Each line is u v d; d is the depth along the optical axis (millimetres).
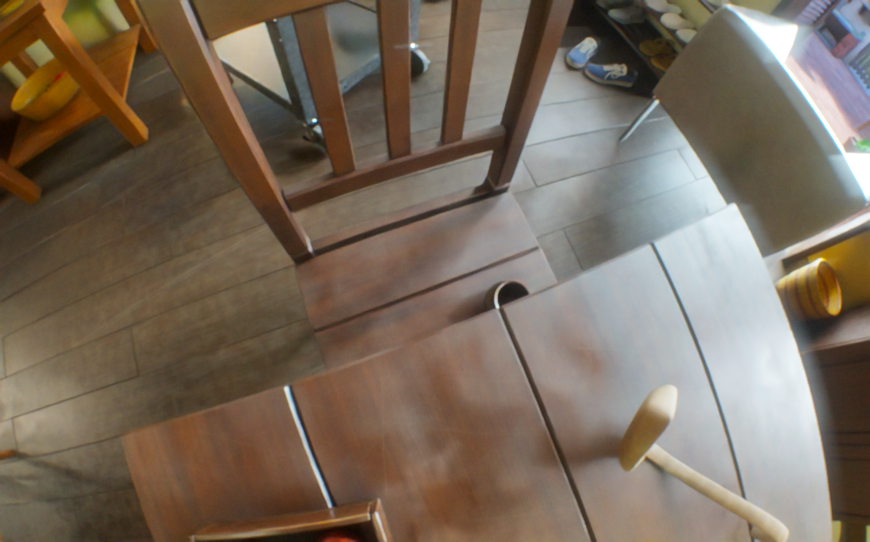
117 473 761
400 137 450
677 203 1271
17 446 689
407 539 233
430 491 248
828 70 2354
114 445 790
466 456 259
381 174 494
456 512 244
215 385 905
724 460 269
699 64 825
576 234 1171
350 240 623
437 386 275
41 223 974
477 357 285
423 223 635
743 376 300
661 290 321
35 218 976
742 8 669
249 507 227
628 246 1179
